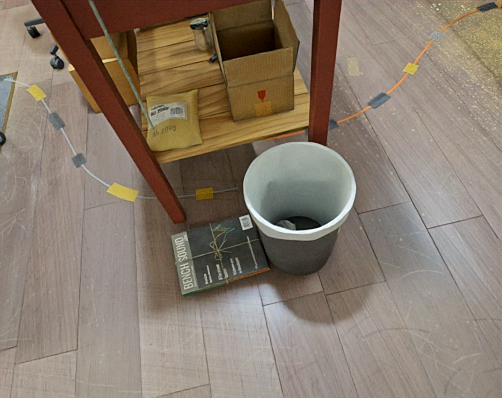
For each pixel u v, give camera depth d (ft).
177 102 3.618
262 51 3.895
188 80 3.924
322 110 3.055
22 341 3.586
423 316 3.323
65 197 4.471
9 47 6.332
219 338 3.407
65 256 4.037
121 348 3.452
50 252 4.084
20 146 5.020
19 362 3.482
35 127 5.190
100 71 2.319
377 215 3.904
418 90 4.793
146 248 3.984
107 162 4.699
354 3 5.952
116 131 2.766
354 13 5.811
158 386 3.245
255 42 3.788
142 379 3.290
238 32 3.658
